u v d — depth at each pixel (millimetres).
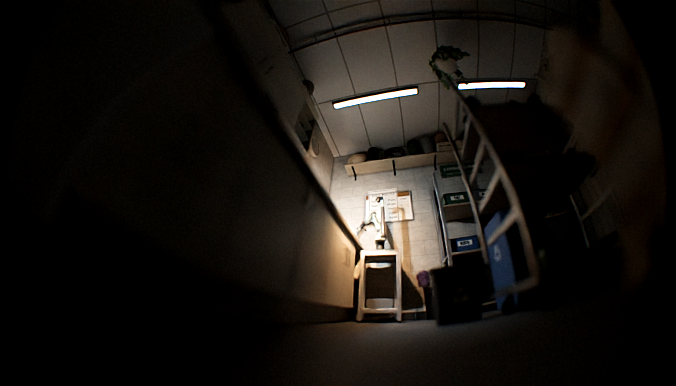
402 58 2147
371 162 3075
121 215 272
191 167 451
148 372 70
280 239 891
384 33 1911
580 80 191
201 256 481
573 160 622
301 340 508
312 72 2440
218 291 567
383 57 2176
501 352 202
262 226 782
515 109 973
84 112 155
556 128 953
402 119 2942
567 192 861
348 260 1894
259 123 833
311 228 1219
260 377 173
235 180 668
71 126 128
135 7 188
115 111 235
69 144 129
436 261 2161
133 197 309
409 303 1986
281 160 985
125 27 189
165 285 387
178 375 98
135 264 316
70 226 154
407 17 1694
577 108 235
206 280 533
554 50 242
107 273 229
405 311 1946
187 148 479
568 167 675
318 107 2913
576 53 163
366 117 2996
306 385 176
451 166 2827
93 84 161
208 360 172
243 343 327
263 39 1296
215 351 219
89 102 163
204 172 537
